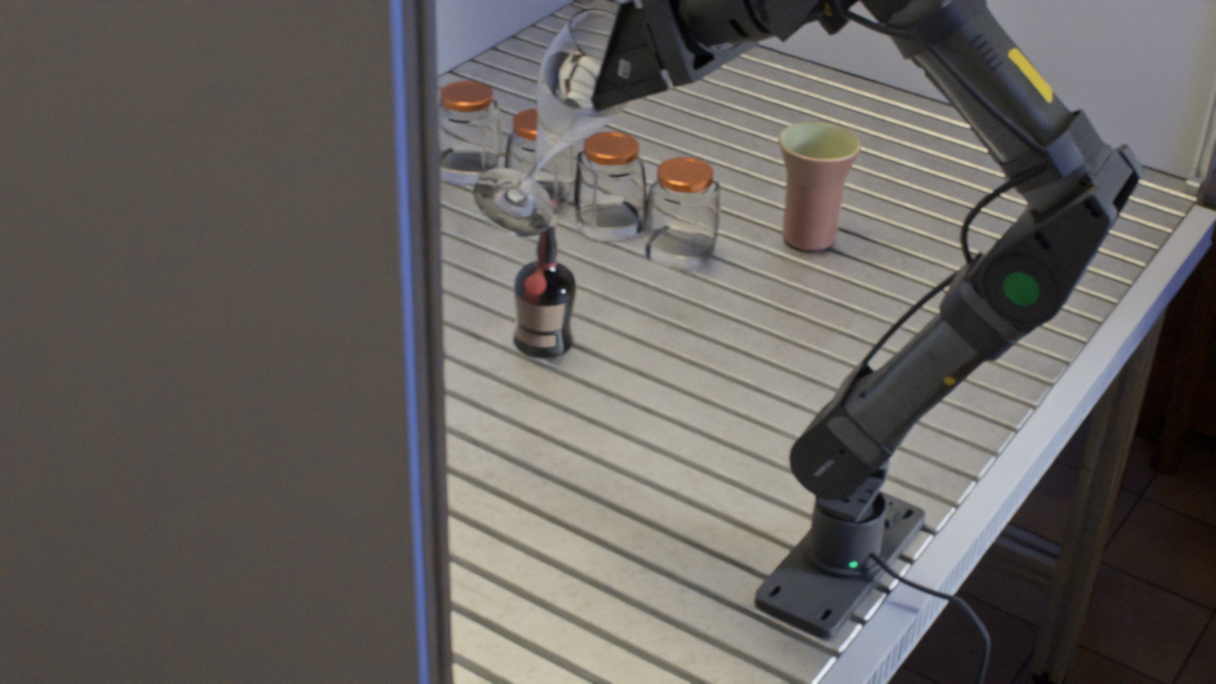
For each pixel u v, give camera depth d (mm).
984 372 1703
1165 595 2657
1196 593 2662
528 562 1451
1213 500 2854
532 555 1471
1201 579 2690
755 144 2082
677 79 1249
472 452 1572
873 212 1956
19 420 902
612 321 1756
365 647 807
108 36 703
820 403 1651
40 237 805
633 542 1477
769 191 1988
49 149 767
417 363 697
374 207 657
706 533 1490
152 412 819
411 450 717
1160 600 2647
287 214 689
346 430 735
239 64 663
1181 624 2604
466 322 1746
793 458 1400
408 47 618
